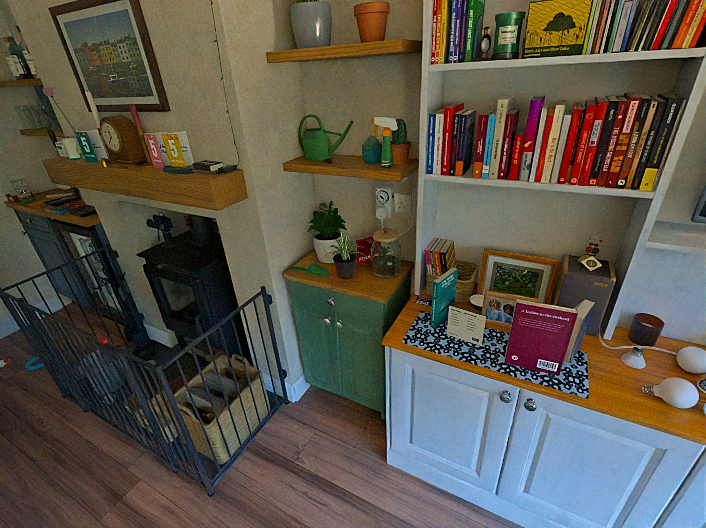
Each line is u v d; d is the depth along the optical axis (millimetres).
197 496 1565
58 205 2375
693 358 1040
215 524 1463
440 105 1292
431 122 1196
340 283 1535
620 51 902
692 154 1055
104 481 1648
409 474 1597
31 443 1847
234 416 1664
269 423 1872
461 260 1566
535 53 981
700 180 1072
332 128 1580
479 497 1439
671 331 1203
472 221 1464
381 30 1199
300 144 1566
